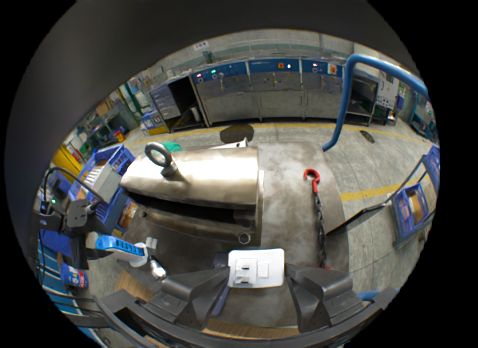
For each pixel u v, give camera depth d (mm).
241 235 195
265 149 427
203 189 164
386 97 547
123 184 220
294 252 195
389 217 316
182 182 182
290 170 341
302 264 169
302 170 328
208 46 1582
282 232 235
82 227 81
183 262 233
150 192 185
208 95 1532
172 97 1652
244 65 1144
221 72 1260
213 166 189
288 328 102
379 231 330
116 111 2999
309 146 382
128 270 216
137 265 227
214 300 57
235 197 144
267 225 257
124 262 235
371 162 733
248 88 1359
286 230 235
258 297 147
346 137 1084
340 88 928
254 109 1558
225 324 164
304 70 978
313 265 157
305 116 1421
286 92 1265
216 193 155
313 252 177
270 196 305
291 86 1188
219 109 1667
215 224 201
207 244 258
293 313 93
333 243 169
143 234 303
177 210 216
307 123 1451
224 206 154
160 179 199
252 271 84
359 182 694
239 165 177
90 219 100
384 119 847
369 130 1008
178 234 289
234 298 156
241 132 1631
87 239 913
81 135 3856
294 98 1288
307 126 1406
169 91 1578
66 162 525
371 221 433
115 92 2449
